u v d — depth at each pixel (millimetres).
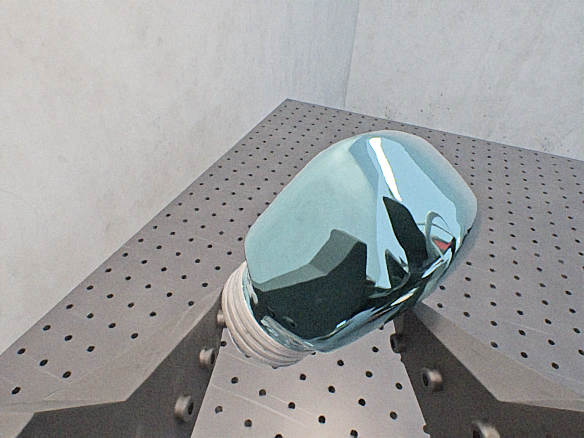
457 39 1731
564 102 1727
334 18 1455
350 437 273
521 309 372
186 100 687
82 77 468
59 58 432
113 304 352
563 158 620
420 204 74
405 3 1720
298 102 745
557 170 588
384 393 299
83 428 58
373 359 322
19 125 410
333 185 80
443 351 85
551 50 1627
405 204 74
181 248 413
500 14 1616
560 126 1793
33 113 421
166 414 84
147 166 633
